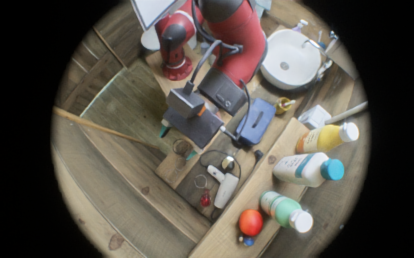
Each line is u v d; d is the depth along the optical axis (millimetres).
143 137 1597
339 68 623
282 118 824
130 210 357
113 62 1586
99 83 1602
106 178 396
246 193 346
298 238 253
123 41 1461
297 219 197
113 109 1668
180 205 639
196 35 1765
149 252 274
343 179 249
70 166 305
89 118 1650
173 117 297
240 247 320
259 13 934
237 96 276
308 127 465
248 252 317
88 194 285
